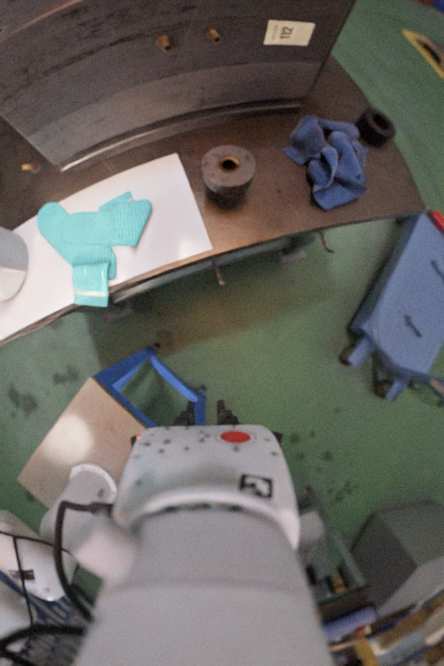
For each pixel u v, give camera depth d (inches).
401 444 48.35
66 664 26.75
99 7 3.24
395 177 14.89
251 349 45.46
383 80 34.72
